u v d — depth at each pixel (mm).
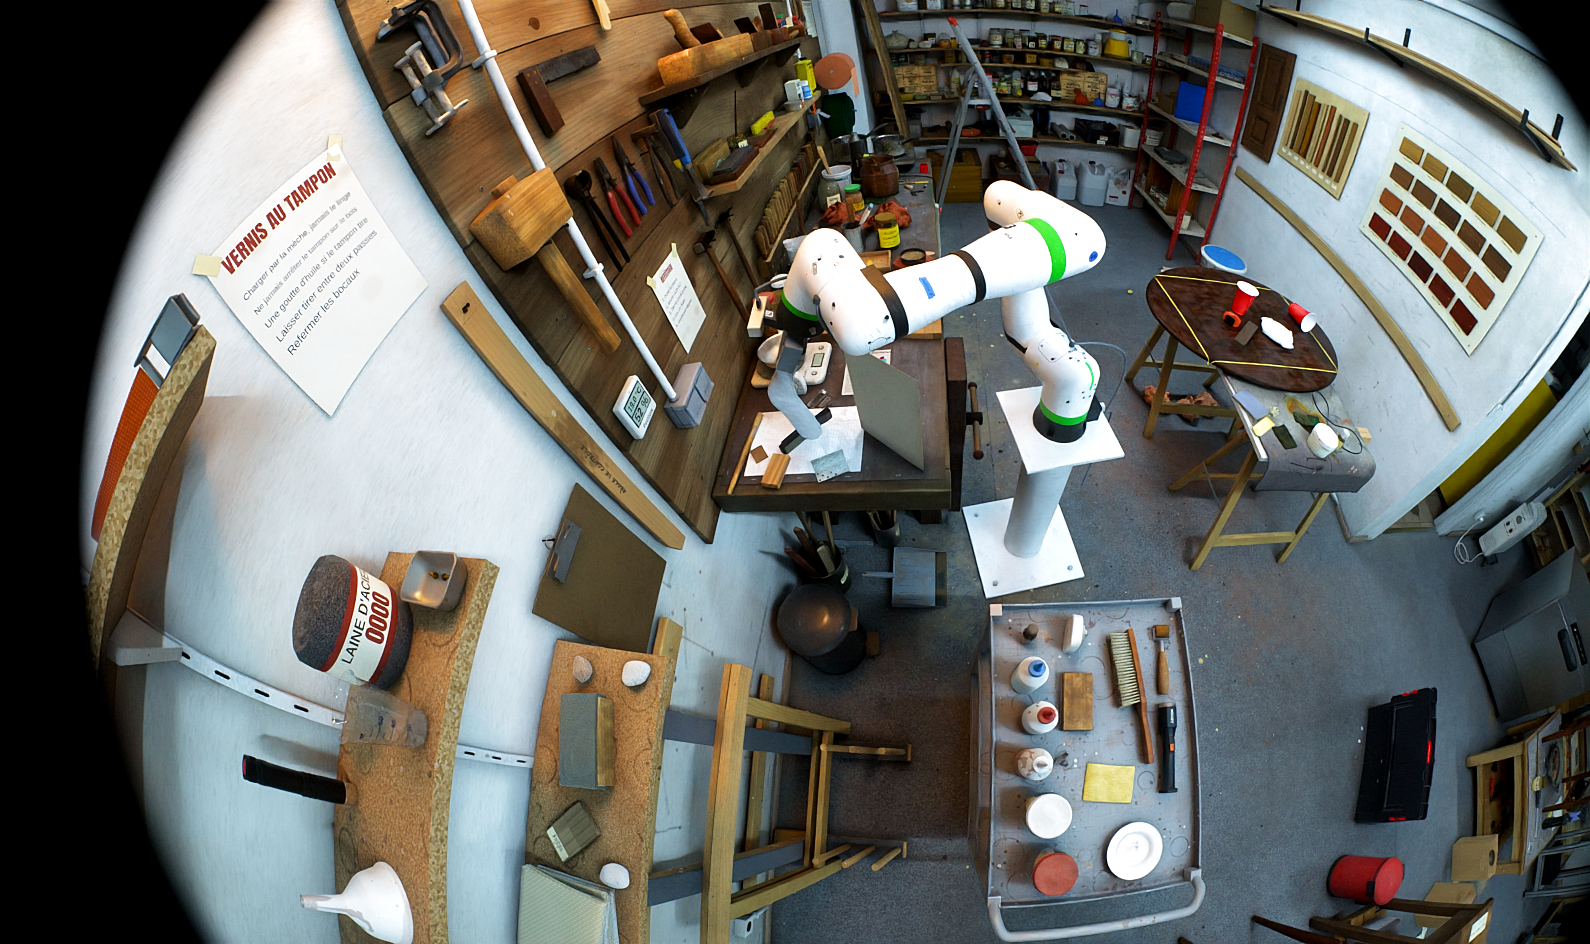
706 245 973
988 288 678
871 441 1137
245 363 122
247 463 142
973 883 1296
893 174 1781
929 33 2340
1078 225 656
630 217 705
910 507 1123
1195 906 562
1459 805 808
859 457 1115
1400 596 1455
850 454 1123
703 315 1045
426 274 335
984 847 1011
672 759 906
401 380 333
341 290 221
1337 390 1664
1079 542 1880
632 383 760
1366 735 1211
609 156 597
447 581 287
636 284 766
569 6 338
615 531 762
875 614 1837
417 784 202
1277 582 1647
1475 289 623
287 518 195
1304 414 1184
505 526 521
